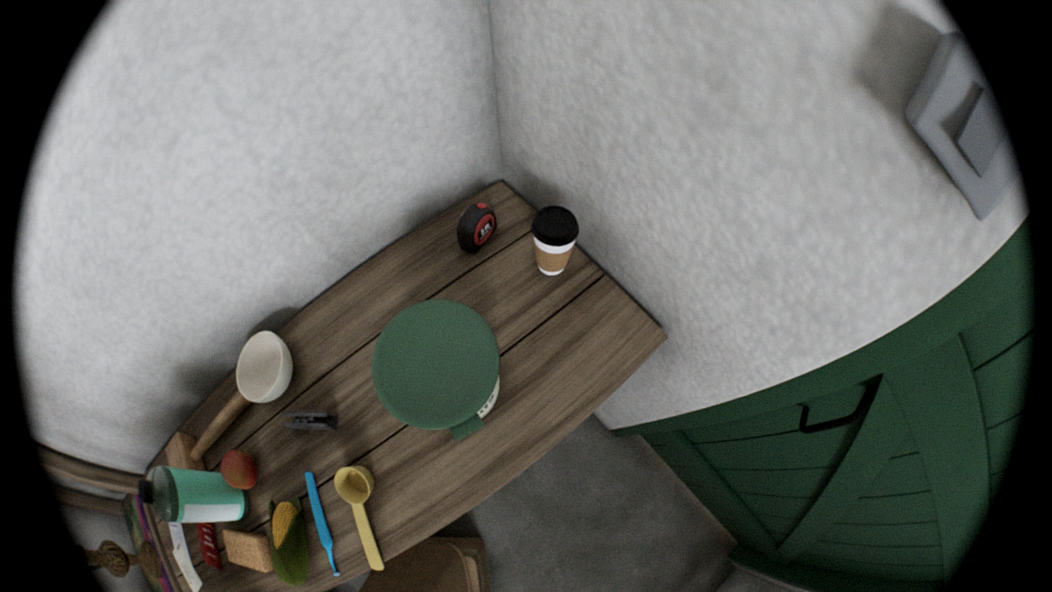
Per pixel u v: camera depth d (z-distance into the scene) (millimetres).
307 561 250
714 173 233
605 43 226
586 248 507
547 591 816
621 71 238
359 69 265
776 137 160
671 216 313
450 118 414
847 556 259
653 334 431
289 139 267
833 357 200
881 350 145
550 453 1085
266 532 273
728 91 170
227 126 192
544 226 391
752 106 161
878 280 130
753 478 544
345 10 193
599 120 307
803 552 430
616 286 469
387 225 491
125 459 190
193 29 79
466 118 433
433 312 313
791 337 244
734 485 643
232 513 247
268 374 394
